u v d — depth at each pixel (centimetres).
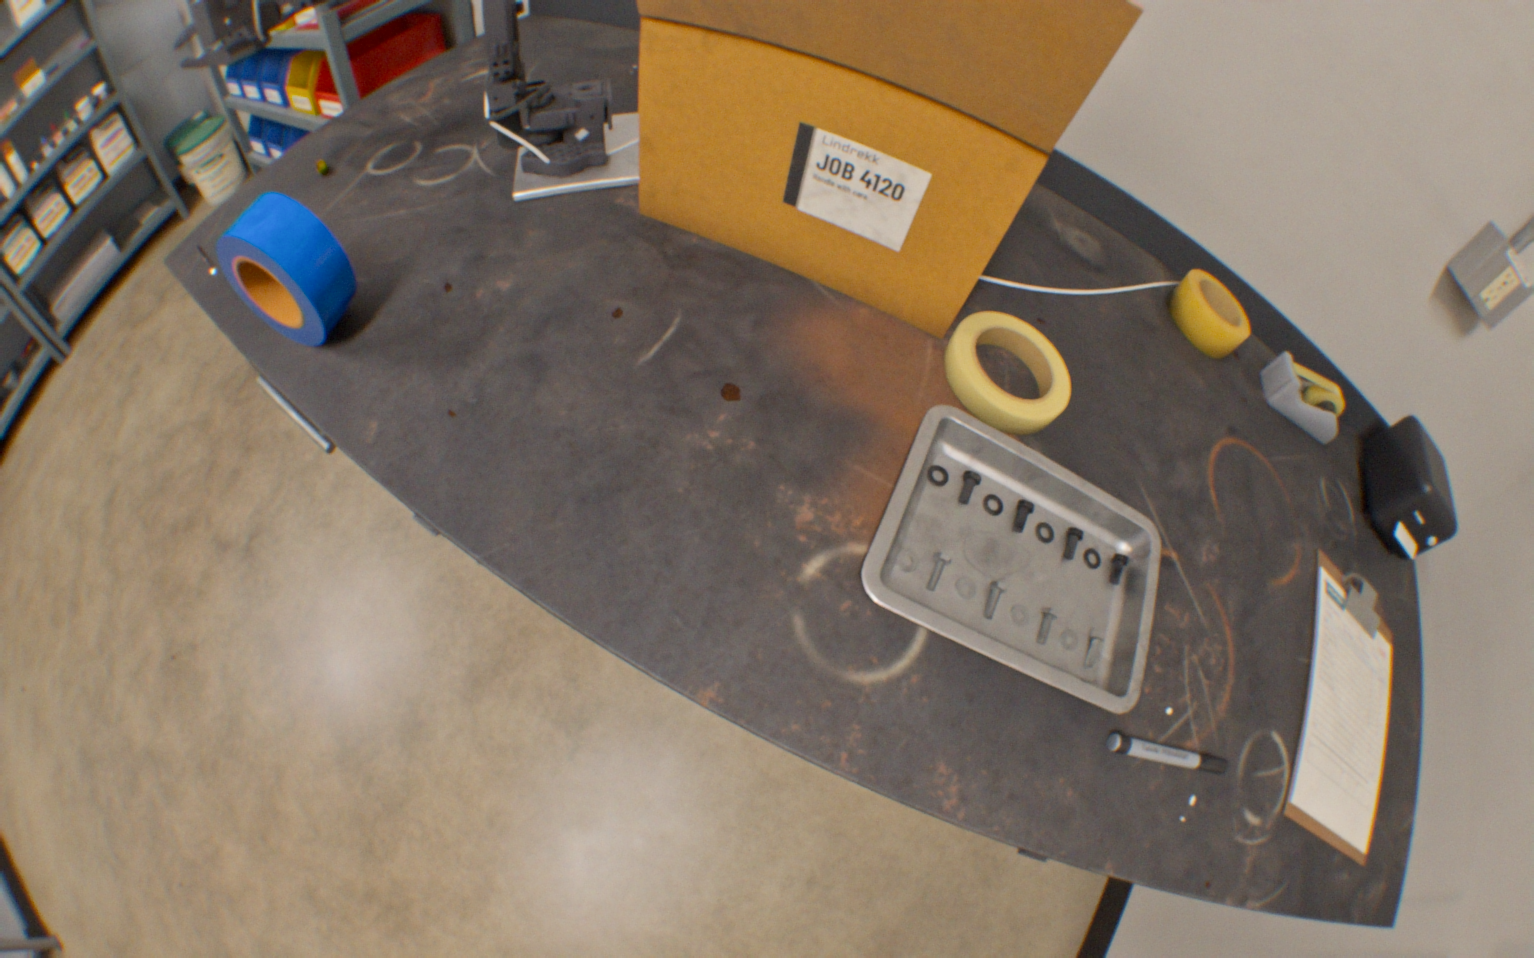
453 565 110.6
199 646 82.0
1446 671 48.0
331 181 42.6
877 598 31.7
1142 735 33.8
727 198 41.6
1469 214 28.8
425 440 33.1
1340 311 52.3
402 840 81.7
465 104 51.7
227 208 38.5
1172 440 47.5
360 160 44.7
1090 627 36.4
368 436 32.2
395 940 70.2
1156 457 45.9
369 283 37.7
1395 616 46.5
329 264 28.8
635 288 42.1
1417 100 25.4
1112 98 51.0
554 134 45.0
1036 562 37.9
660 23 29.4
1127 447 45.5
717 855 96.6
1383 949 31.1
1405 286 42.5
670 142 38.4
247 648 87.2
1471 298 32.7
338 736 87.0
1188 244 58.6
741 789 103.7
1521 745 26.3
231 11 14.3
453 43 79.3
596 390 37.4
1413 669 43.5
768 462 37.6
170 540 88.8
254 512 101.0
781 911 93.2
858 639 33.5
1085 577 38.1
